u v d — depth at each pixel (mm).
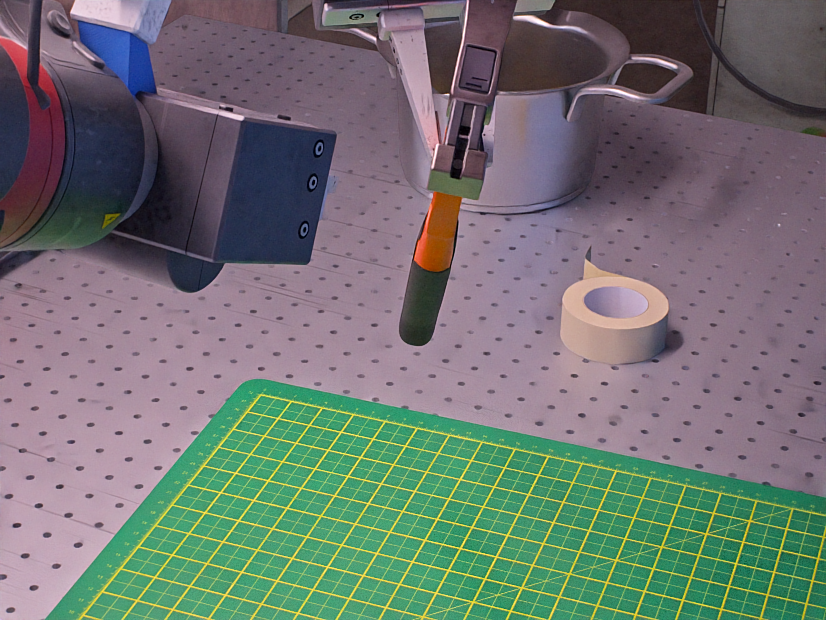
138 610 1141
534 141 1603
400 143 1687
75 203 681
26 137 637
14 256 1557
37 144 648
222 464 1283
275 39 2016
